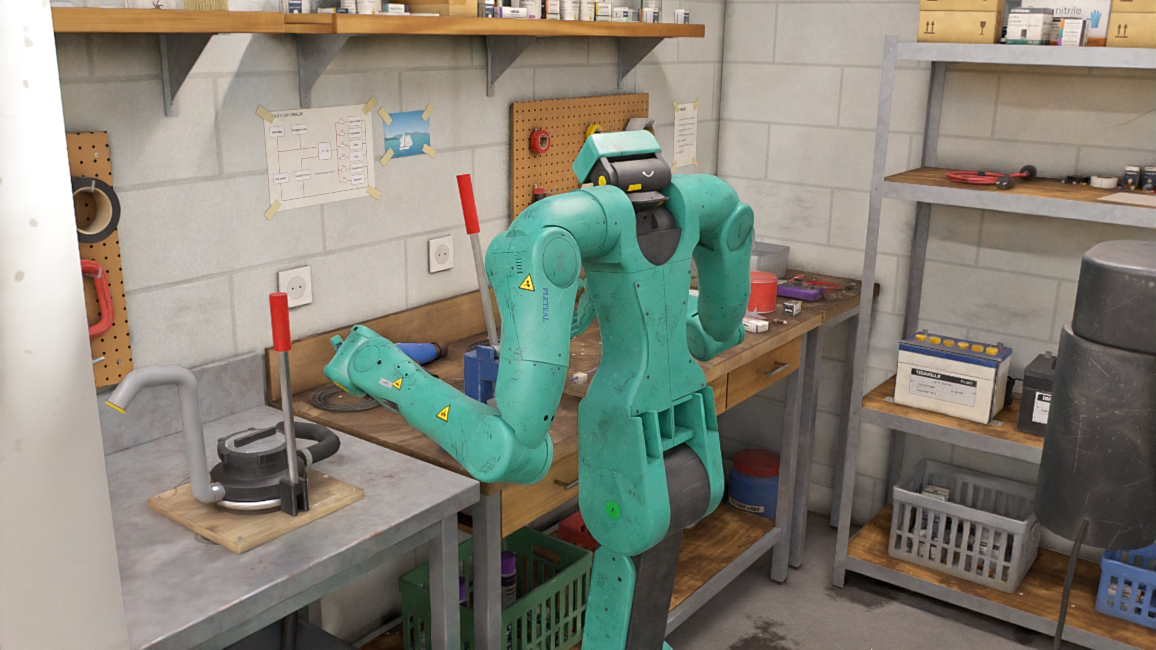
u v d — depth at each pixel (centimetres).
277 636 222.0
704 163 359.8
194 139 198.0
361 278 239.7
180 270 200.7
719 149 365.0
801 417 319.9
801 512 327.4
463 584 251.3
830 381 358.4
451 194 259.1
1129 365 89.3
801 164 347.3
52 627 17.0
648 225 155.7
